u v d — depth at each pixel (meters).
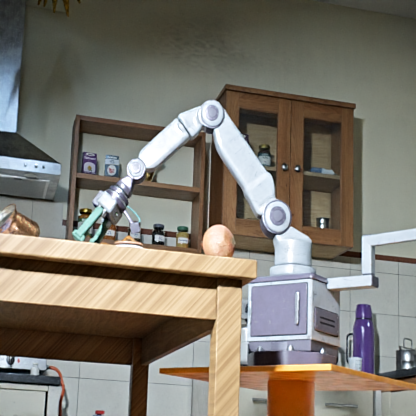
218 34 5.117
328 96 5.220
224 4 5.162
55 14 4.895
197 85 5.027
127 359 2.943
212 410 1.857
